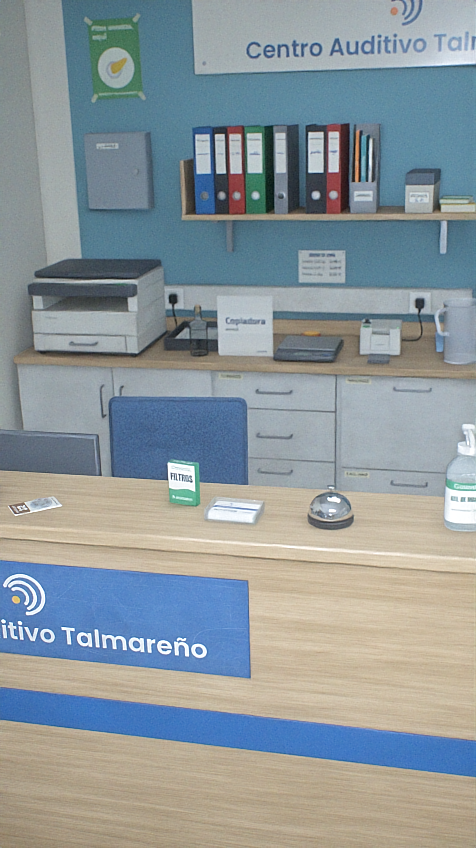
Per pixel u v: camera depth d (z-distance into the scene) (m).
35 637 1.929
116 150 3.860
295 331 4.005
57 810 2.070
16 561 1.884
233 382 3.622
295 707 1.851
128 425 2.939
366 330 3.599
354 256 3.865
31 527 1.785
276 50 3.658
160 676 1.898
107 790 2.021
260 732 1.883
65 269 3.747
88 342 3.716
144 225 4.016
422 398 3.481
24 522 1.803
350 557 1.659
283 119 3.755
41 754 2.029
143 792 2.001
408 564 1.639
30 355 3.777
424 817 1.867
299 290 3.909
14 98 3.788
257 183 3.573
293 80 3.701
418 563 1.634
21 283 3.926
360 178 3.636
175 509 1.843
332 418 3.581
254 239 3.933
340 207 3.538
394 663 1.773
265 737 1.884
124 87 3.848
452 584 1.696
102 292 3.628
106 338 3.694
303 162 3.791
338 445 3.629
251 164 3.555
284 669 1.829
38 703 1.982
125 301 3.864
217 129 3.542
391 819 1.886
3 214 3.742
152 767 1.975
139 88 3.836
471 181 3.676
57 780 2.043
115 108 3.886
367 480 3.630
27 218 3.952
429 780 1.837
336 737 1.848
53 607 1.896
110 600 1.861
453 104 3.602
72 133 3.958
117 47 3.804
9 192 3.784
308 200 3.545
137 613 1.857
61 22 3.824
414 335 3.900
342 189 3.570
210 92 3.784
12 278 3.844
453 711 1.778
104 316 3.671
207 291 3.996
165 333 4.028
